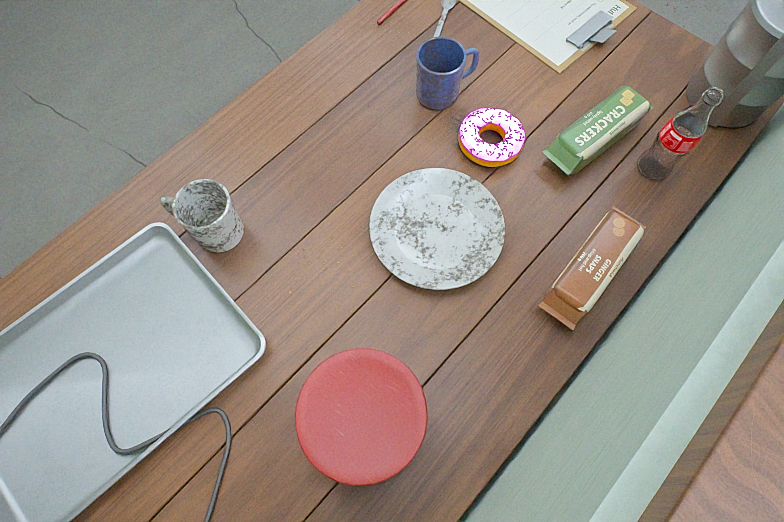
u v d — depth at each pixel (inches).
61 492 25.14
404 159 32.64
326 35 36.71
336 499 25.07
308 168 32.42
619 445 14.04
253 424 26.45
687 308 18.45
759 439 11.42
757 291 14.21
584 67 35.52
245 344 27.97
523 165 32.47
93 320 28.51
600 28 36.72
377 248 29.37
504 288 29.29
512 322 28.49
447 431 26.28
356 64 35.67
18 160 67.01
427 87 32.28
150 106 70.35
